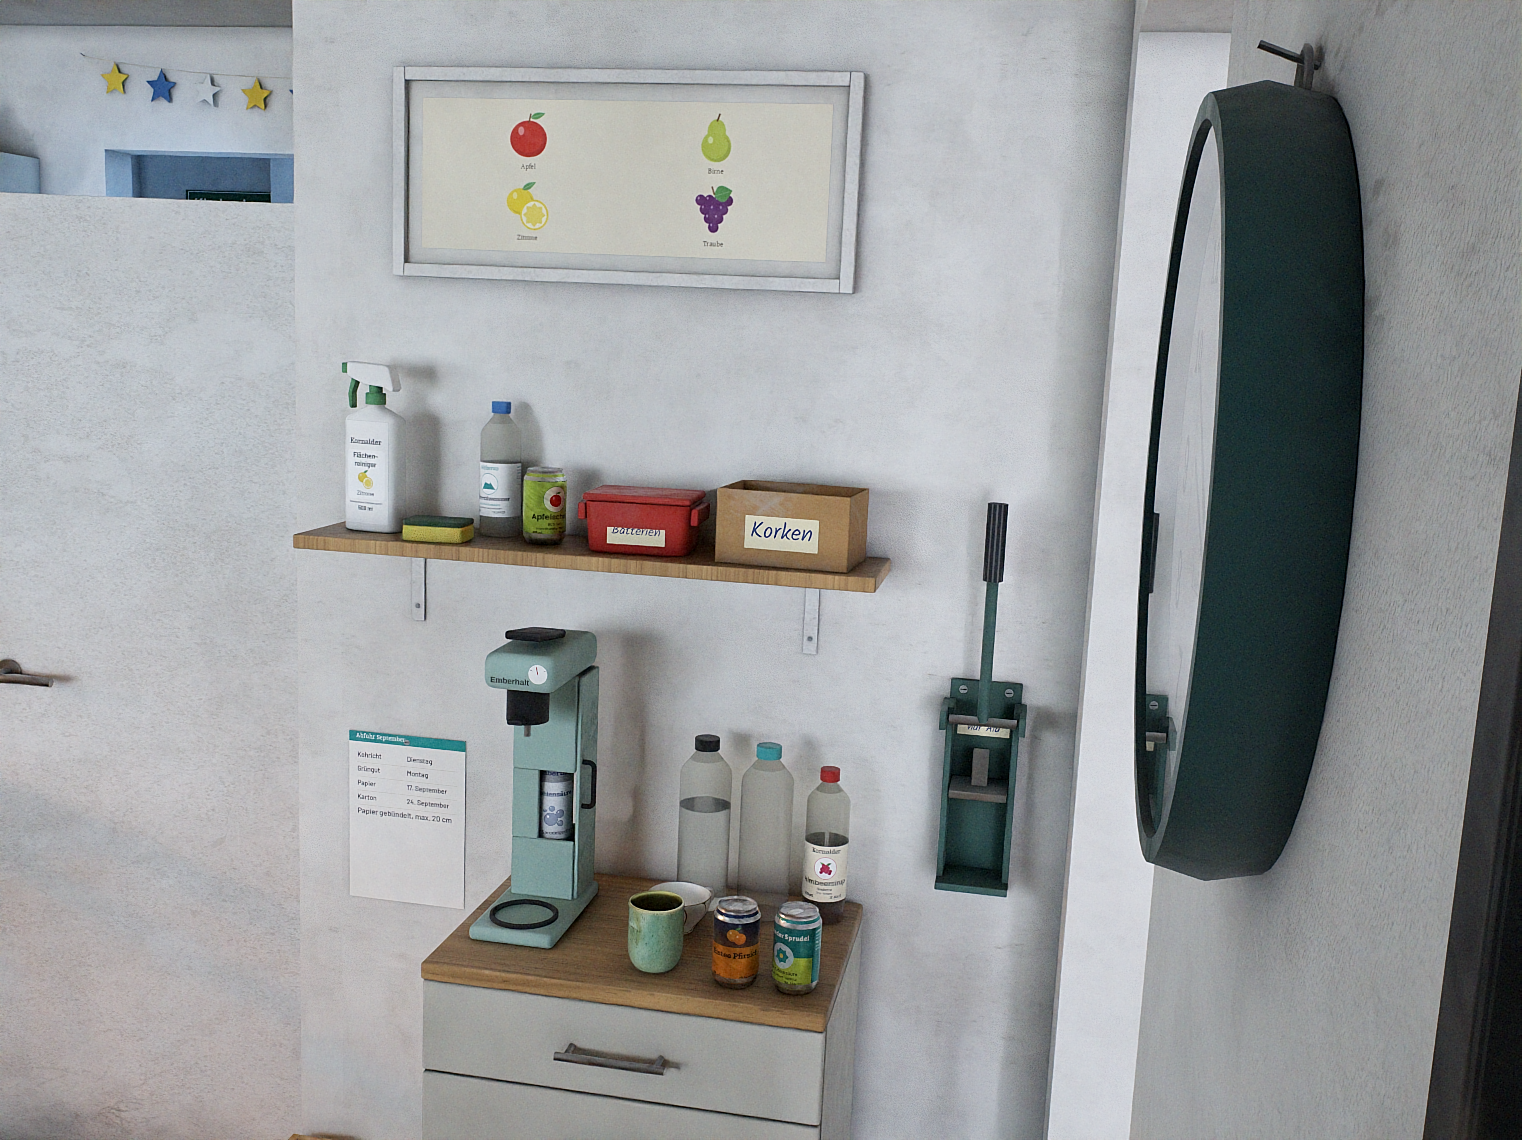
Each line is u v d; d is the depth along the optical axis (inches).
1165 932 29.72
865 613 90.67
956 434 87.91
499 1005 81.33
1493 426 10.47
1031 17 83.49
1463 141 11.84
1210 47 73.92
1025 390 86.74
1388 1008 12.12
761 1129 79.43
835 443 89.40
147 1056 121.72
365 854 99.85
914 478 88.80
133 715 116.94
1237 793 16.34
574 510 93.28
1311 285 15.15
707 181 88.09
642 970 81.51
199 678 115.93
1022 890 91.46
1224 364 15.20
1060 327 85.80
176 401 112.46
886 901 93.29
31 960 121.24
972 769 88.48
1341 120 16.80
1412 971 11.49
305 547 88.65
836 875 88.77
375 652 97.48
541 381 92.39
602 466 92.47
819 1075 78.31
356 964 101.39
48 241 111.34
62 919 120.39
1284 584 15.03
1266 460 14.93
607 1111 81.05
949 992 93.41
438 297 92.84
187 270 110.74
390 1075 102.23
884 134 86.04
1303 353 14.95
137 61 155.39
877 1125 95.77
